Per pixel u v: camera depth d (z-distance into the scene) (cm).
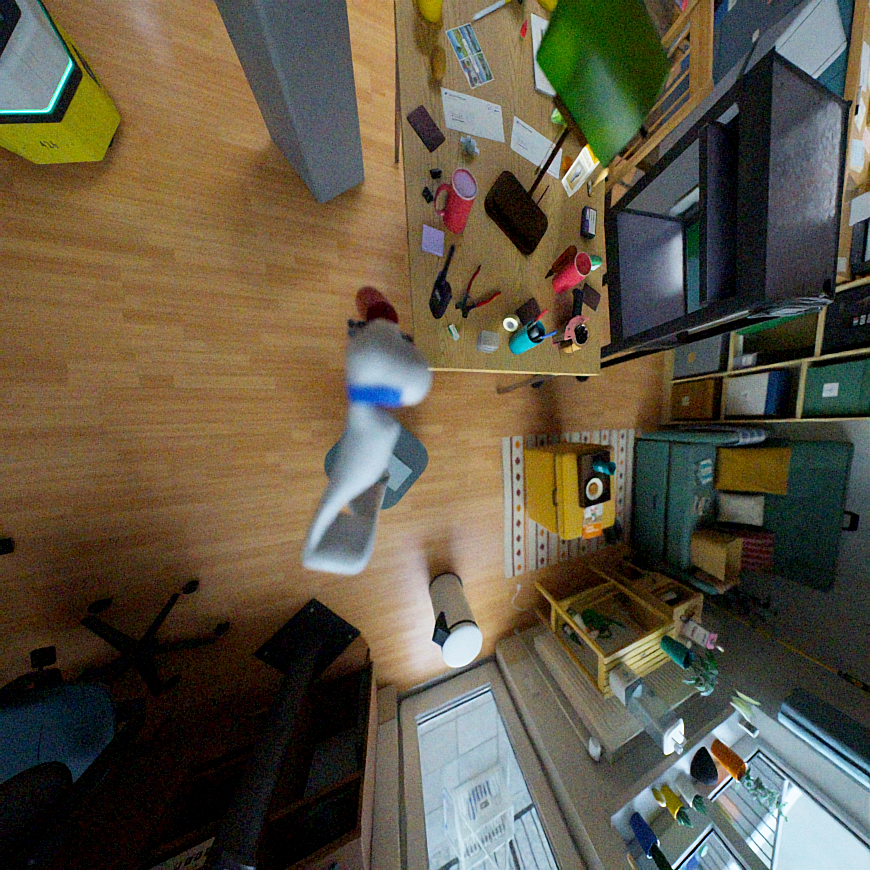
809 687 134.9
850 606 144.7
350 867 71.4
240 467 110.2
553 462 131.0
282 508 117.5
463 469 149.8
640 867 91.0
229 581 112.6
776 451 152.6
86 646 97.7
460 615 116.9
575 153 73.1
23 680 63.2
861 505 139.1
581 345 73.8
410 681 150.1
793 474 151.5
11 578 89.1
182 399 101.2
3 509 87.0
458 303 62.5
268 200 105.2
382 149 118.8
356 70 112.2
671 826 99.8
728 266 68.7
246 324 106.4
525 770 115.4
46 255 85.2
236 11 65.5
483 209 64.6
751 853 93.7
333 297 117.1
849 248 120.0
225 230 101.2
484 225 65.1
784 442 154.6
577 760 110.4
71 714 65.3
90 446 93.1
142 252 93.3
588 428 183.7
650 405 206.5
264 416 111.7
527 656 159.5
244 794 70.7
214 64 95.6
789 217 61.2
